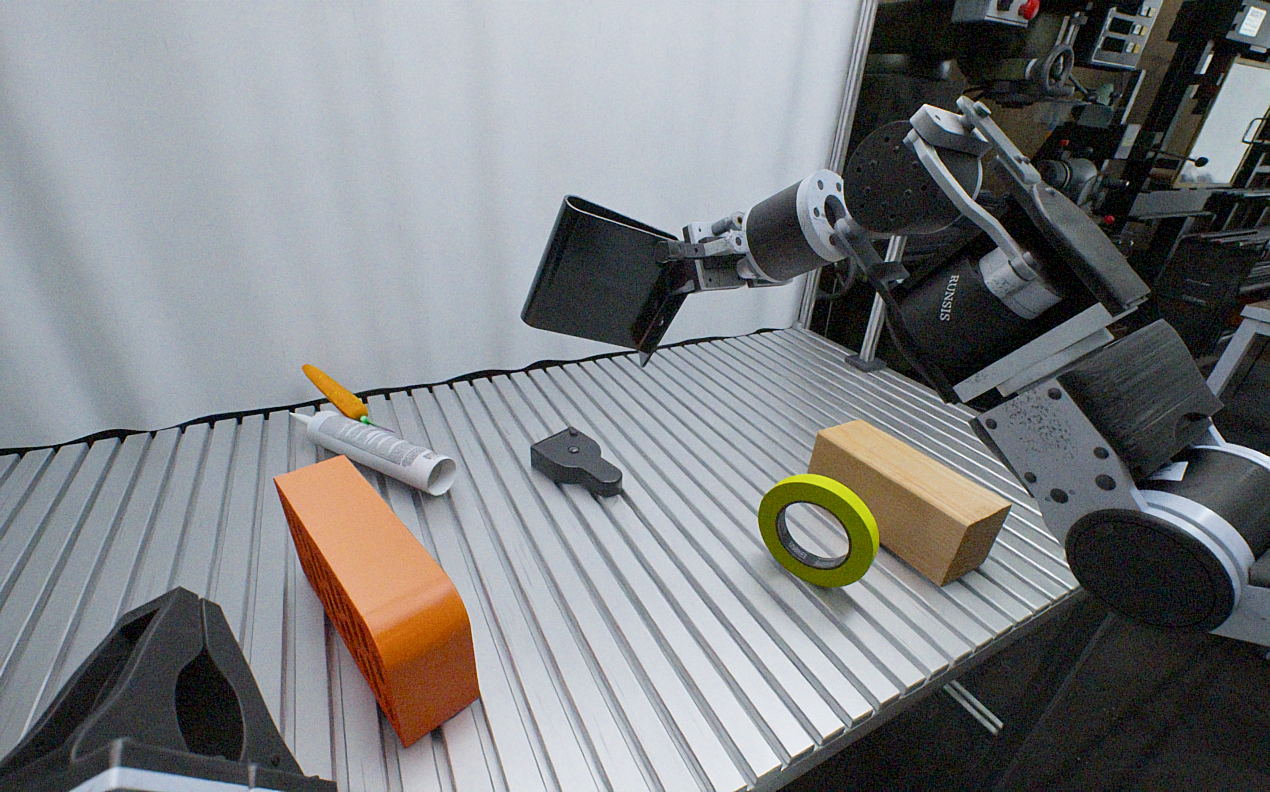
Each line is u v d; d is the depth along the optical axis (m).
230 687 0.181
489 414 0.914
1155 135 2.393
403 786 0.410
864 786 1.150
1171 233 2.923
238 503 0.672
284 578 0.576
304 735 0.438
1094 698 1.356
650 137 0.966
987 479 0.804
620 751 0.440
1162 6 2.640
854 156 0.314
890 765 1.190
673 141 0.992
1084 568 0.257
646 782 0.422
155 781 0.126
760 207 0.368
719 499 0.730
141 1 0.623
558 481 0.742
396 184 0.817
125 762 0.121
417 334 0.927
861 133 1.653
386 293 0.880
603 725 0.458
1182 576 0.224
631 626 0.546
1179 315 3.262
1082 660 0.896
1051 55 1.226
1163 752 1.247
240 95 0.696
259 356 0.834
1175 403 0.242
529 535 0.660
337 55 0.725
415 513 0.674
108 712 0.135
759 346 1.208
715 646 0.531
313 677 0.481
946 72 1.616
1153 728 1.296
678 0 0.889
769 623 0.558
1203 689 1.395
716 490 0.746
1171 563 0.226
